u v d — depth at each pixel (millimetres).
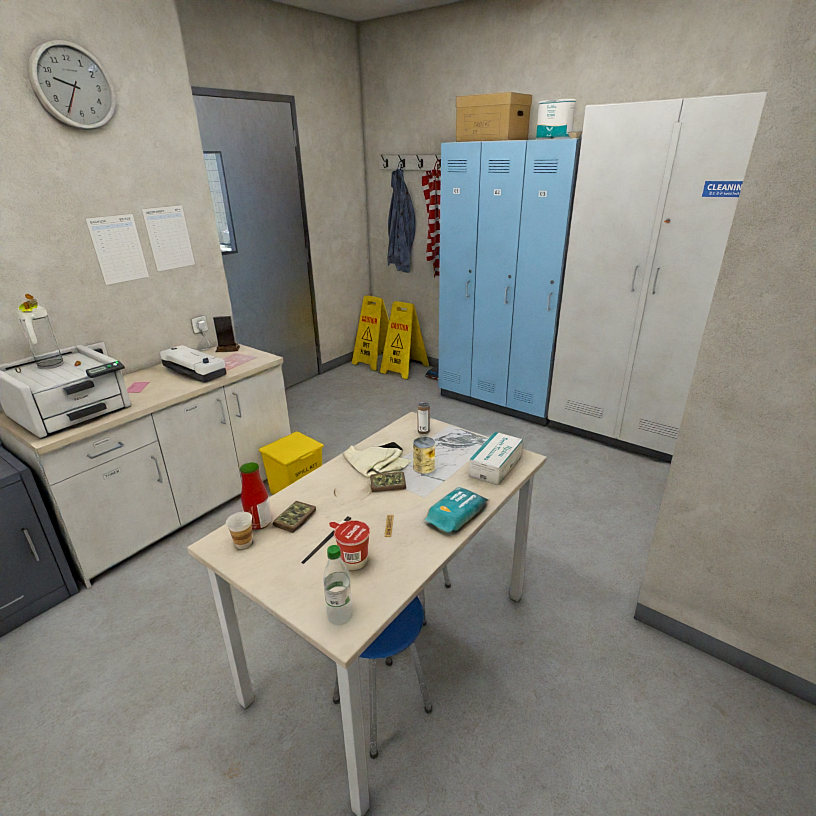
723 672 1965
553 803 1585
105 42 2272
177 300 2804
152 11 2382
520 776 1650
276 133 3643
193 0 3018
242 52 3312
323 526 1623
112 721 1833
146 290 2662
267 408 2906
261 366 2771
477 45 3482
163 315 2764
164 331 2791
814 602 1730
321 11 3646
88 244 2406
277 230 3850
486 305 3565
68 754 1742
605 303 3071
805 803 1593
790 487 1646
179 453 2540
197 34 3077
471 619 2184
